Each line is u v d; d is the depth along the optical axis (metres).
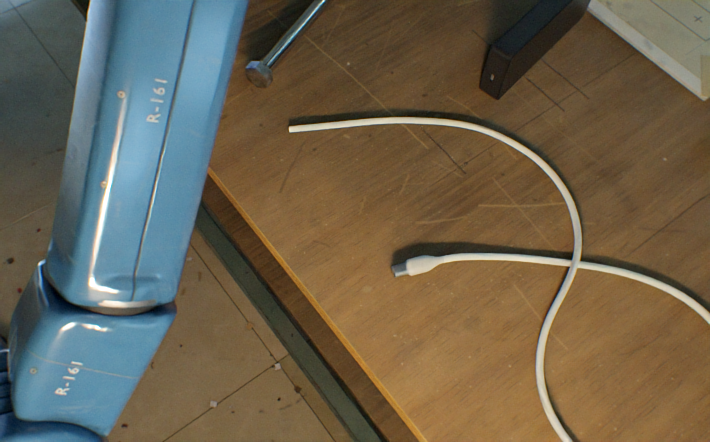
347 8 0.713
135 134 0.377
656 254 0.581
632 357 0.534
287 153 0.619
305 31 0.676
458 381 0.519
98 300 0.409
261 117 0.638
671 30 0.705
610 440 0.502
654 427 0.508
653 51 0.690
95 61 0.378
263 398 1.304
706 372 0.531
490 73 0.635
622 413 0.512
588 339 0.540
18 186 1.517
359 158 0.619
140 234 0.406
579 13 0.694
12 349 0.435
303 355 1.143
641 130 0.646
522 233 0.586
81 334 0.413
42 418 0.428
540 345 0.530
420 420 0.503
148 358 0.446
